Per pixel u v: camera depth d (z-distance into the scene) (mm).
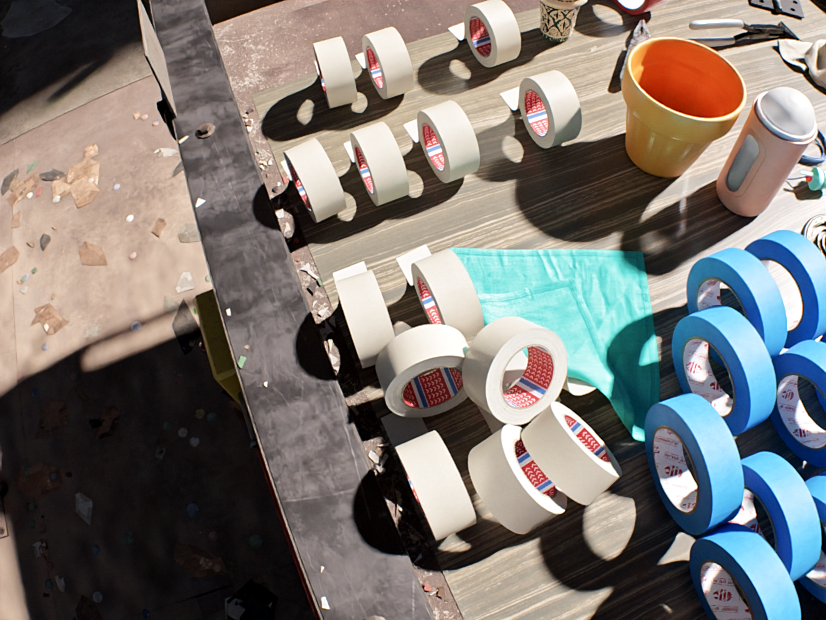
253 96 810
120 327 1617
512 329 503
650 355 595
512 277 647
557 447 474
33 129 2062
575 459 466
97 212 1824
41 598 1262
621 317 617
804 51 799
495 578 507
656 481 529
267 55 852
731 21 771
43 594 1266
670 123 592
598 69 796
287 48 856
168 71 804
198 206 679
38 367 1573
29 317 1655
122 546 1329
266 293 618
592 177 706
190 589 1278
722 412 520
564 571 505
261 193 681
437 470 470
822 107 752
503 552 518
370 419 584
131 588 1279
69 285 1698
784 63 798
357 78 811
